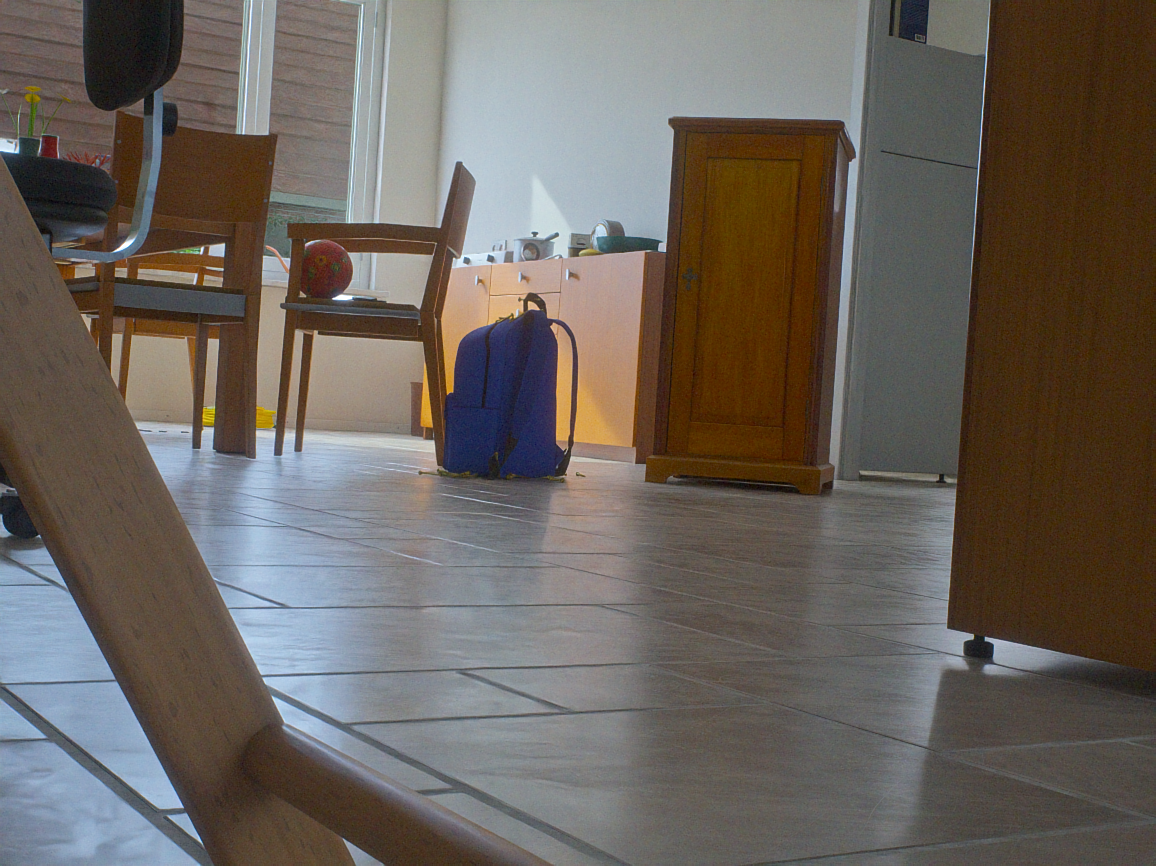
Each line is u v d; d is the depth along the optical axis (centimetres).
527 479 430.7
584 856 72.6
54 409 40.5
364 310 467.1
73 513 40.9
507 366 425.4
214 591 42.9
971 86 615.2
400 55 850.5
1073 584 135.7
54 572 163.5
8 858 66.6
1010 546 141.8
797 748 99.6
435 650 128.9
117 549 41.5
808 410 450.6
